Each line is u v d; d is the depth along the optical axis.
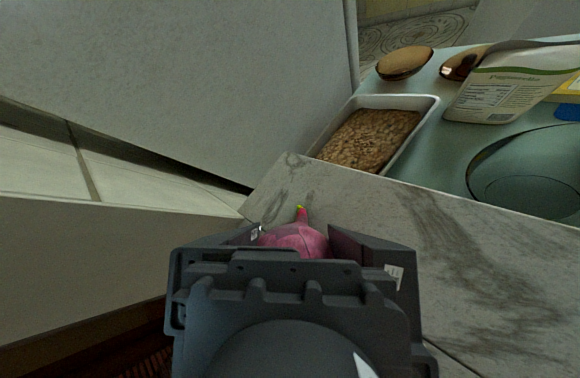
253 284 0.056
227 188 0.483
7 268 0.094
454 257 0.132
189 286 0.063
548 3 0.704
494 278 0.119
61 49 0.163
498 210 0.132
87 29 0.167
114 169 0.190
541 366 0.099
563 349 0.098
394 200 0.165
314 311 0.054
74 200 0.101
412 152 0.377
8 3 0.136
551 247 0.114
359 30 1.741
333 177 0.203
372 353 0.051
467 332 0.115
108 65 0.188
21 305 0.108
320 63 0.420
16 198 0.083
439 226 0.143
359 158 0.418
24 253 0.096
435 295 0.129
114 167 0.198
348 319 0.053
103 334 1.240
